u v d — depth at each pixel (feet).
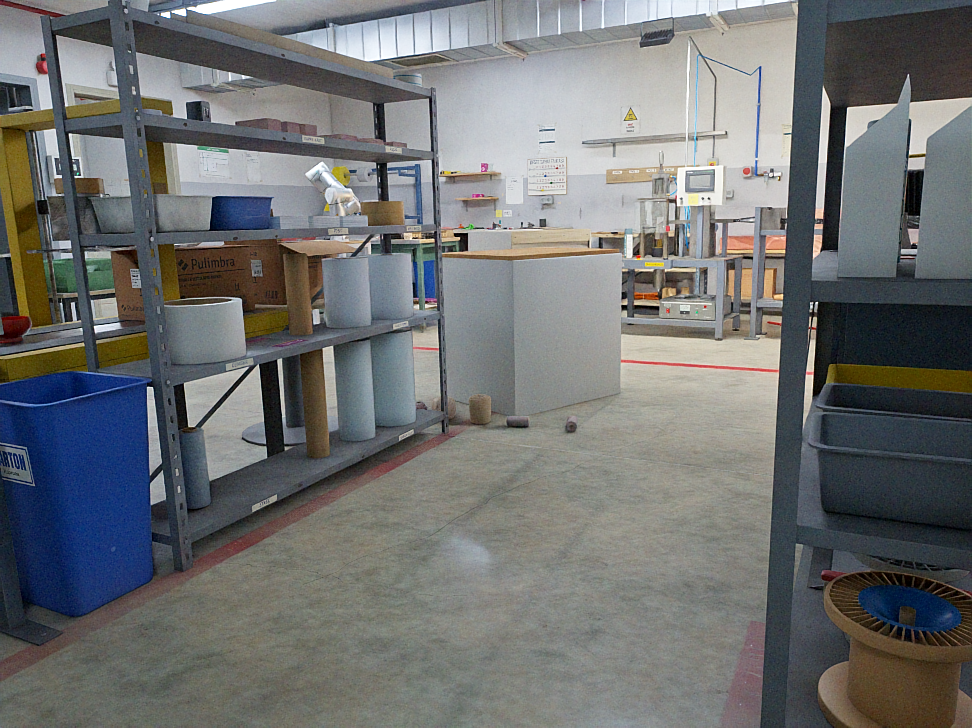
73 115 7.717
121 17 5.940
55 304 8.929
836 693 4.167
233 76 22.755
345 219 8.896
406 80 9.789
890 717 3.869
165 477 6.727
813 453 4.654
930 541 3.382
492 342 12.059
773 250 22.233
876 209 3.380
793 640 4.832
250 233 7.342
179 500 6.771
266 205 7.577
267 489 8.021
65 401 5.714
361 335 9.077
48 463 5.740
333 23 20.785
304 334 8.823
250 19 20.818
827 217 5.921
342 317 9.309
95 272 13.560
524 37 18.447
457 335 12.791
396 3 19.640
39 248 8.744
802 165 3.284
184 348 7.086
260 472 8.579
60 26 6.259
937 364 7.766
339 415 9.737
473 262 12.149
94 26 6.207
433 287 27.935
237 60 7.615
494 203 27.749
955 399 4.600
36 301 8.754
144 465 6.481
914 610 3.979
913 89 4.925
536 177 26.789
